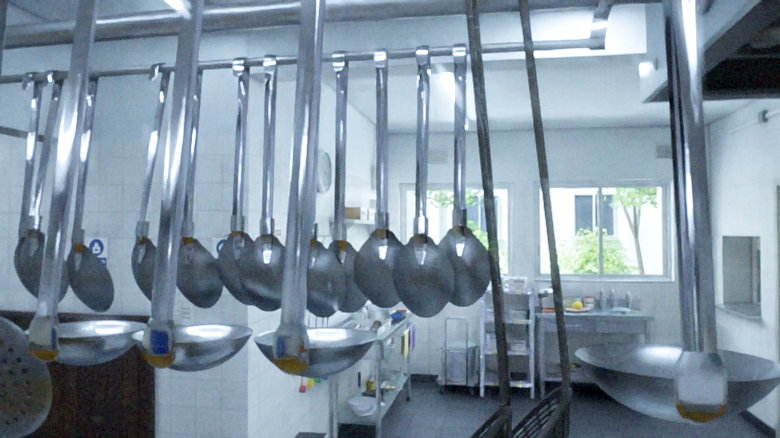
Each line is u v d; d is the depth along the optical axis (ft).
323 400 14.247
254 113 10.373
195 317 10.237
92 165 10.701
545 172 1.260
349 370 16.690
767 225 15.623
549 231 1.254
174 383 10.278
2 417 1.581
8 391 1.551
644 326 18.469
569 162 20.868
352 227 17.139
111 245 10.582
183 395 10.240
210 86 10.306
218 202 10.215
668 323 20.106
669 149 20.217
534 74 1.332
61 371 10.658
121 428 10.399
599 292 20.558
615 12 9.015
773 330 15.270
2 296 10.990
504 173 21.279
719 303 19.183
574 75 13.871
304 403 12.879
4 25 1.606
